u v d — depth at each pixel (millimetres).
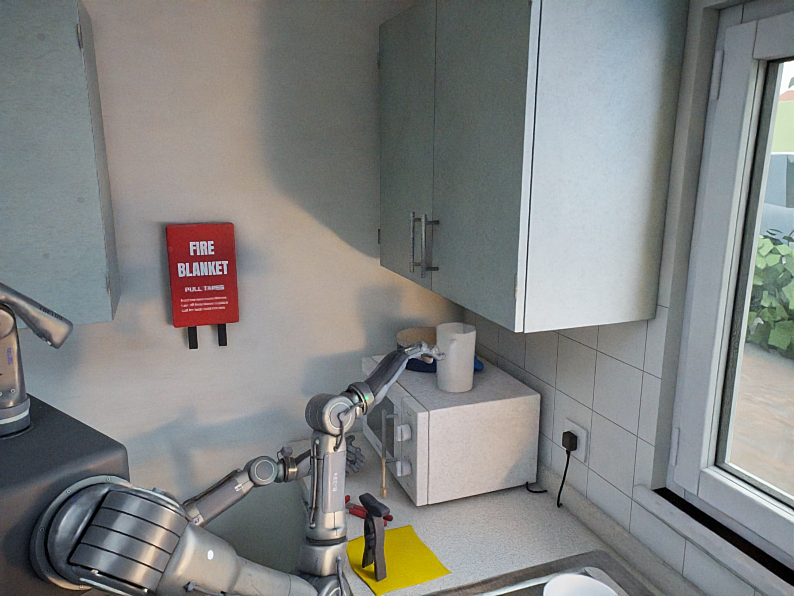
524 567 1357
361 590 1283
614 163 1147
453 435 1553
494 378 1738
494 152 1169
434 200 1445
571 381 1544
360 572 1334
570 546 1431
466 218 1297
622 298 1220
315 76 1755
